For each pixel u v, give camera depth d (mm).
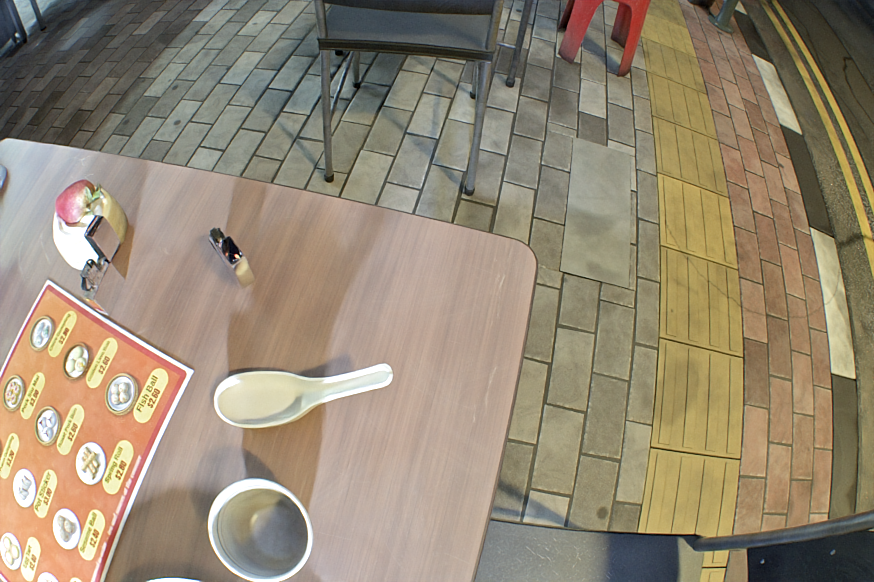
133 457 315
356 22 1039
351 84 1607
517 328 397
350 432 348
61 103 1545
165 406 339
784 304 1327
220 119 1502
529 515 1009
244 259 331
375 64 1671
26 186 431
